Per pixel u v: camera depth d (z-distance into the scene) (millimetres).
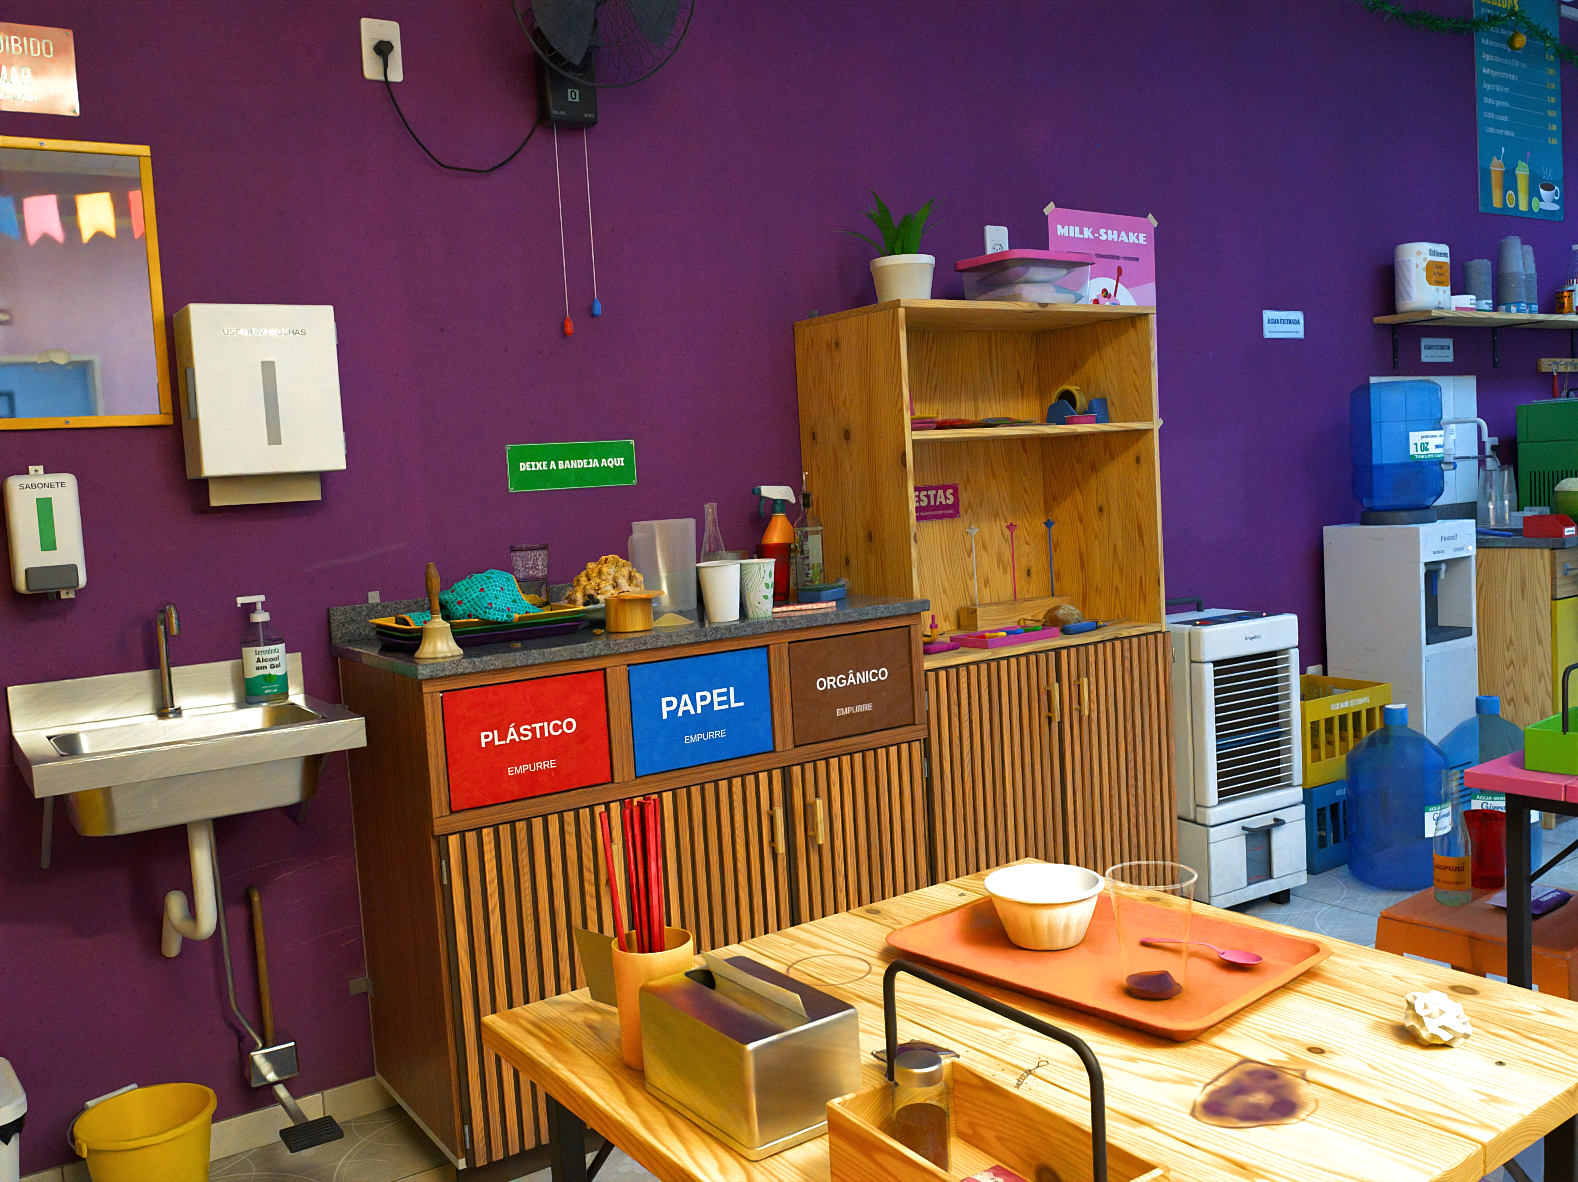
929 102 3424
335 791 2651
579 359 2912
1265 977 1204
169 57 2441
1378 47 4481
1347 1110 957
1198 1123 953
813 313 3241
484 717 2299
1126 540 3444
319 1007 2646
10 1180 2099
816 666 2679
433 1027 2358
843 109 3277
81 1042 2411
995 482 3574
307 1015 2633
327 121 2601
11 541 2259
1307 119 4279
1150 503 3367
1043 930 1289
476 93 2765
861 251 3320
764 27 3144
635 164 2971
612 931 2442
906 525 2928
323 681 2632
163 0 2432
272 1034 2551
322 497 2620
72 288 2360
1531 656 4145
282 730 2205
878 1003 1206
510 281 2819
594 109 2845
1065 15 3678
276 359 2415
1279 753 3616
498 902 2319
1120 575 3471
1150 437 3348
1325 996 1159
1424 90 4637
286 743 2209
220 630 2523
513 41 2805
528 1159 2427
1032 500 3650
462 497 2777
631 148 2964
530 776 2349
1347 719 3927
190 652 2495
